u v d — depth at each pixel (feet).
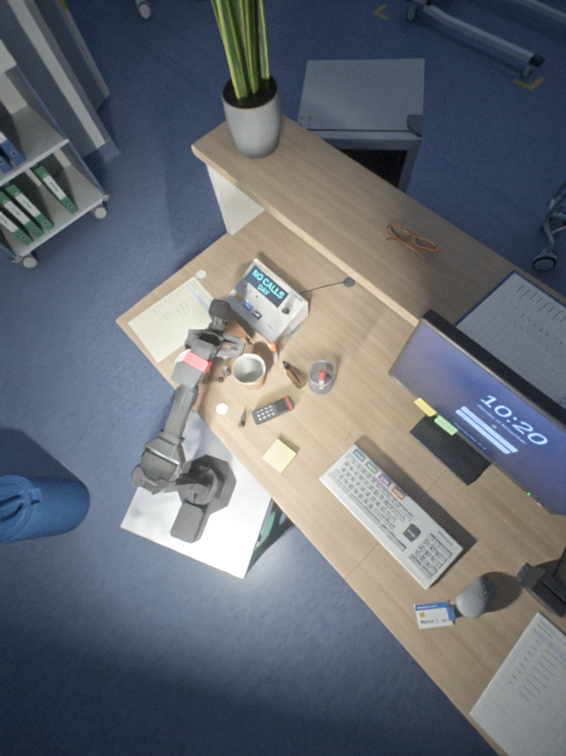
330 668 4.836
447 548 2.980
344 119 4.347
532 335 2.383
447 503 3.147
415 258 2.677
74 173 7.734
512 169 7.392
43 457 6.171
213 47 9.552
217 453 4.073
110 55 9.790
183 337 3.916
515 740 2.590
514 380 2.097
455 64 8.557
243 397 3.636
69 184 7.636
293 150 3.150
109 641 5.165
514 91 8.103
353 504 3.171
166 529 3.843
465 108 8.068
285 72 8.994
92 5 10.643
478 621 2.843
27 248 7.139
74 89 7.174
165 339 3.926
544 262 6.342
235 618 5.124
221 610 5.173
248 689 4.837
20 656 5.203
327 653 4.894
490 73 8.356
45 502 4.844
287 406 3.474
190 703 4.843
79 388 6.555
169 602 5.264
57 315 7.133
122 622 5.230
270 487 3.321
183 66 9.397
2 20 5.904
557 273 6.519
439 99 8.231
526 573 2.916
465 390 2.485
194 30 9.855
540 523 3.035
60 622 5.301
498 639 2.796
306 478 3.321
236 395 3.649
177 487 2.986
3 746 4.863
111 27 10.204
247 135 2.907
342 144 4.314
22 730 4.908
